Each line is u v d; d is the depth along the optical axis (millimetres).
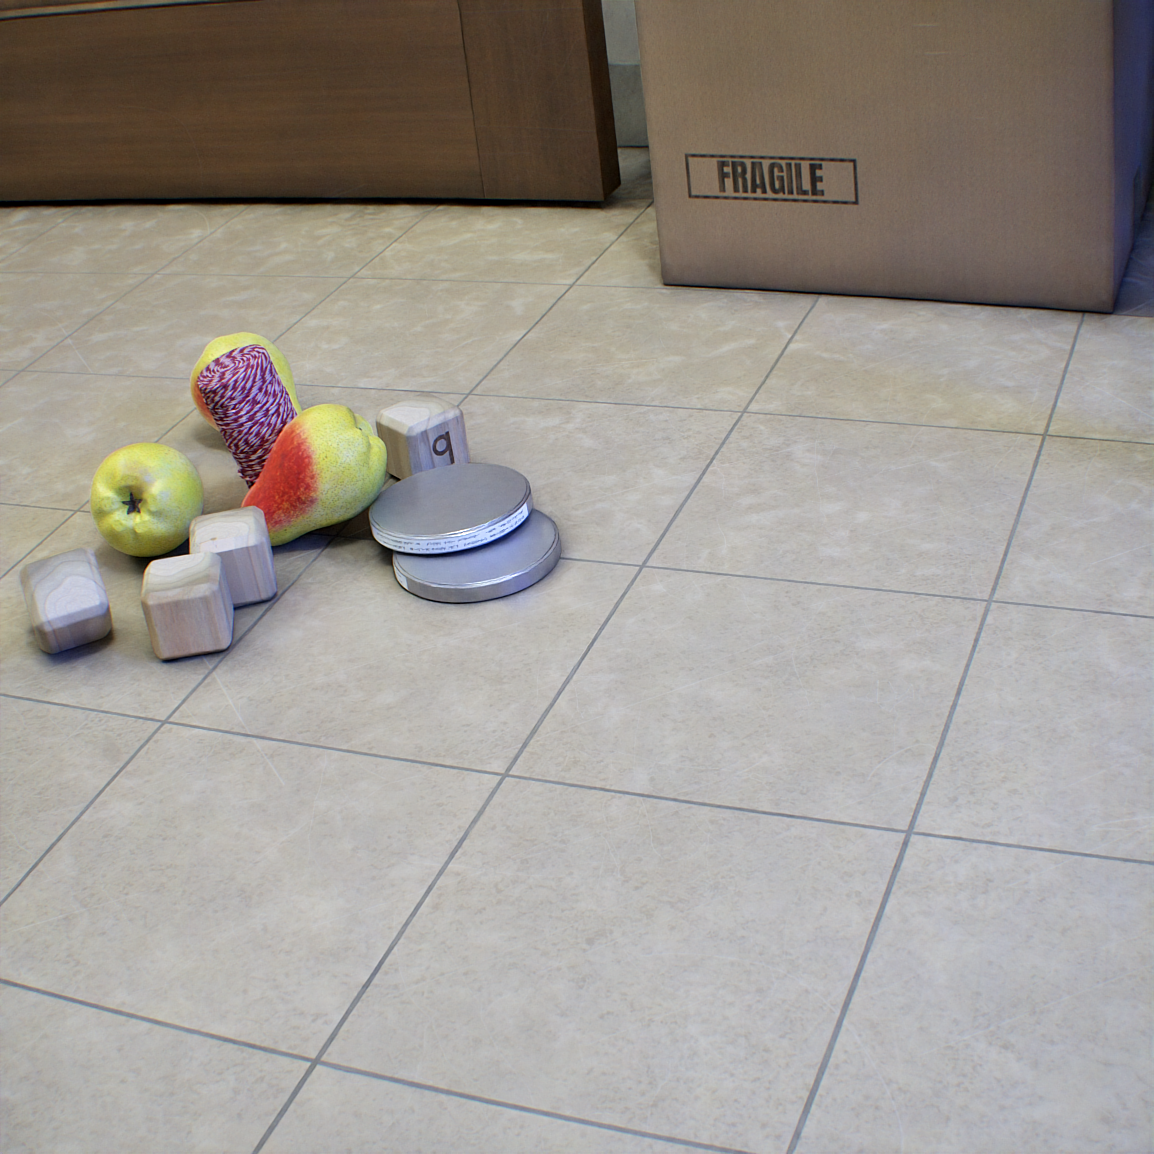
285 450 1075
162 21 1638
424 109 1589
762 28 1268
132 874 849
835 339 1288
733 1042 716
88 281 1583
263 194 1696
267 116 1651
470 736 919
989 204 1272
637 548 1063
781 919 775
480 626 1008
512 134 1571
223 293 1510
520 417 1232
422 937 791
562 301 1404
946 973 734
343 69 1597
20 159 1779
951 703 896
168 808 892
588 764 888
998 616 958
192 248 1622
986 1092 675
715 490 1113
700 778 868
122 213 1745
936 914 766
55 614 1000
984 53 1216
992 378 1207
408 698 954
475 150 1592
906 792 840
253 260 1572
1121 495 1054
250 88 1641
